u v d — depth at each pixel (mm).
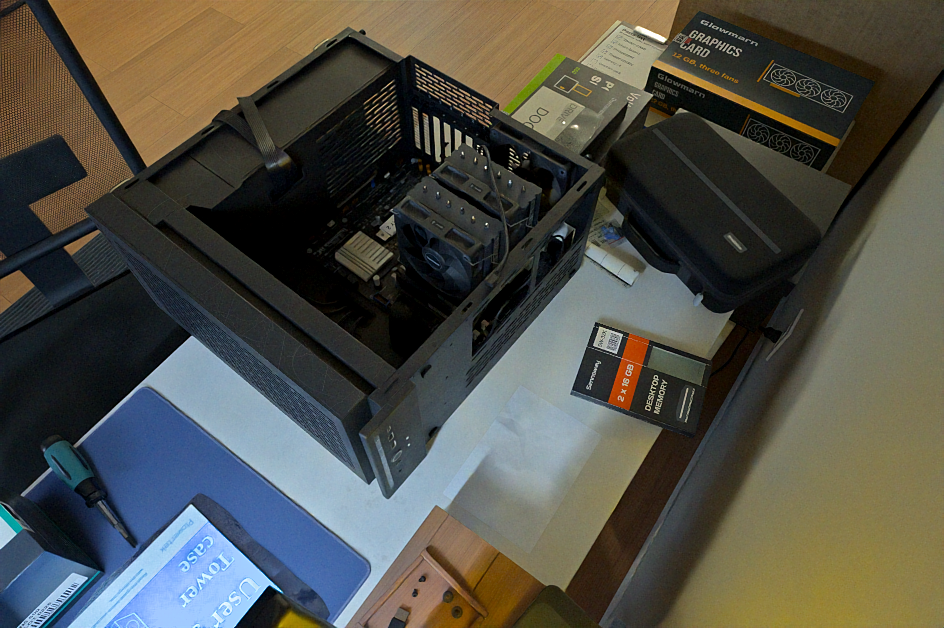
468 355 769
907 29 1286
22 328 1194
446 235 761
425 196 791
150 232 738
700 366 896
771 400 1016
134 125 2133
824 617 390
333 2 2471
